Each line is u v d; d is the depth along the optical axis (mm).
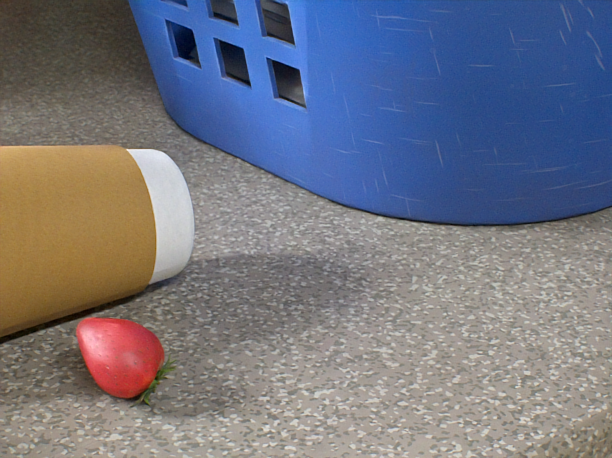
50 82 668
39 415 398
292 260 488
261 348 432
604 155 499
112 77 673
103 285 433
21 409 401
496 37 455
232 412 398
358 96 488
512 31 453
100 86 661
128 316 452
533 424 390
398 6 455
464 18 451
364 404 401
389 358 425
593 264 481
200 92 570
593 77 473
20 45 723
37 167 423
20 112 630
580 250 491
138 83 665
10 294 411
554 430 387
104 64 692
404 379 414
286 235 507
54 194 419
